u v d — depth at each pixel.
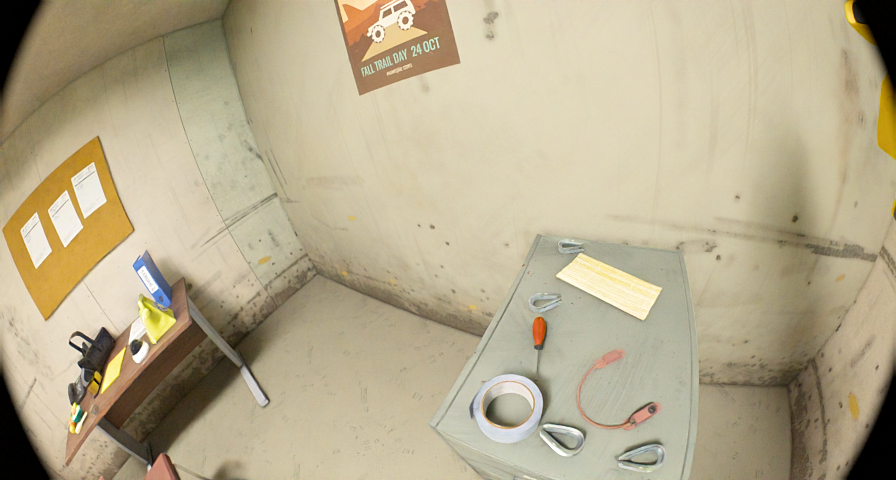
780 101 0.218
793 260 0.317
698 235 0.521
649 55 0.392
